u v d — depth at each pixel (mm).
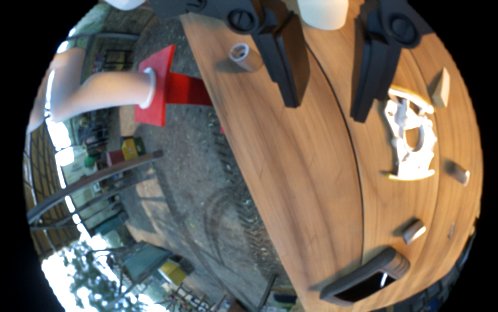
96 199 1500
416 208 123
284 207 233
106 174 934
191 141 1344
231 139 232
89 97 118
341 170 175
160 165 1764
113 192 1884
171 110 1339
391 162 135
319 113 164
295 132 187
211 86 213
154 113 295
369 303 216
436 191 91
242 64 150
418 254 122
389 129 124
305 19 107
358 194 173
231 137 231
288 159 204
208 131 1217
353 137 154
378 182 153
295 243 250
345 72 127
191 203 1695
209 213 1599
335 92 145
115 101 195
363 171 160
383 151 138
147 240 4222
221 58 187
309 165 194
